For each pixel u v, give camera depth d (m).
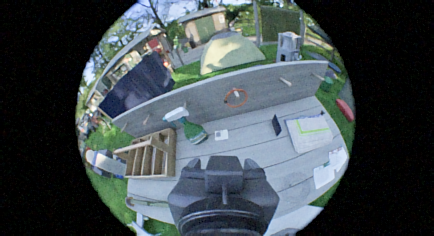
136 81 1.266
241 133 0.503
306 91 0.463
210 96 0.439
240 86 0.410
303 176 0.293
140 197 0.395
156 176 0.393
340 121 0.864
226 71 2.472
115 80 7.025
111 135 2.337
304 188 0.261
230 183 0.063
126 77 1.057
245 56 2.396
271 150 0.409
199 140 0.494
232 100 0.475
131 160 0.528
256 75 0.370
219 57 2.440
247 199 0.056
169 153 0.474
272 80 0.394
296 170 0.320
